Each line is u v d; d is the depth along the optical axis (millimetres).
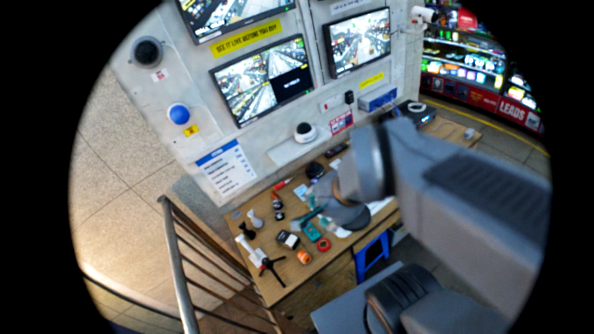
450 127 1216
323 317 546
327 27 821
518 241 88
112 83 590
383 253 1481
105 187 748
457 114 2543
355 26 881
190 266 1234
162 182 882
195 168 919
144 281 1094
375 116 1425
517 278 87
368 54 1006
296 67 851
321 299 1063
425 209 139
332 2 829
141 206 879
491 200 110
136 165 783
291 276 842
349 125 1309
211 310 1603
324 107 1093
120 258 938
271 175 1183
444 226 128
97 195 741
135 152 756
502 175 121
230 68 718
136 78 619
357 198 266
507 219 98
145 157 788
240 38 734
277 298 795
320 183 346
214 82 717
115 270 951
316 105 1094
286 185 1193
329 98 1089
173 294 1276
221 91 746
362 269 1377
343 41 895
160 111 721
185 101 753
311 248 903
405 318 289
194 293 1384
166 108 727
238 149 988
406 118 197
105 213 795
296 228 314
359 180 196
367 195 205
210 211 1108
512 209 101
